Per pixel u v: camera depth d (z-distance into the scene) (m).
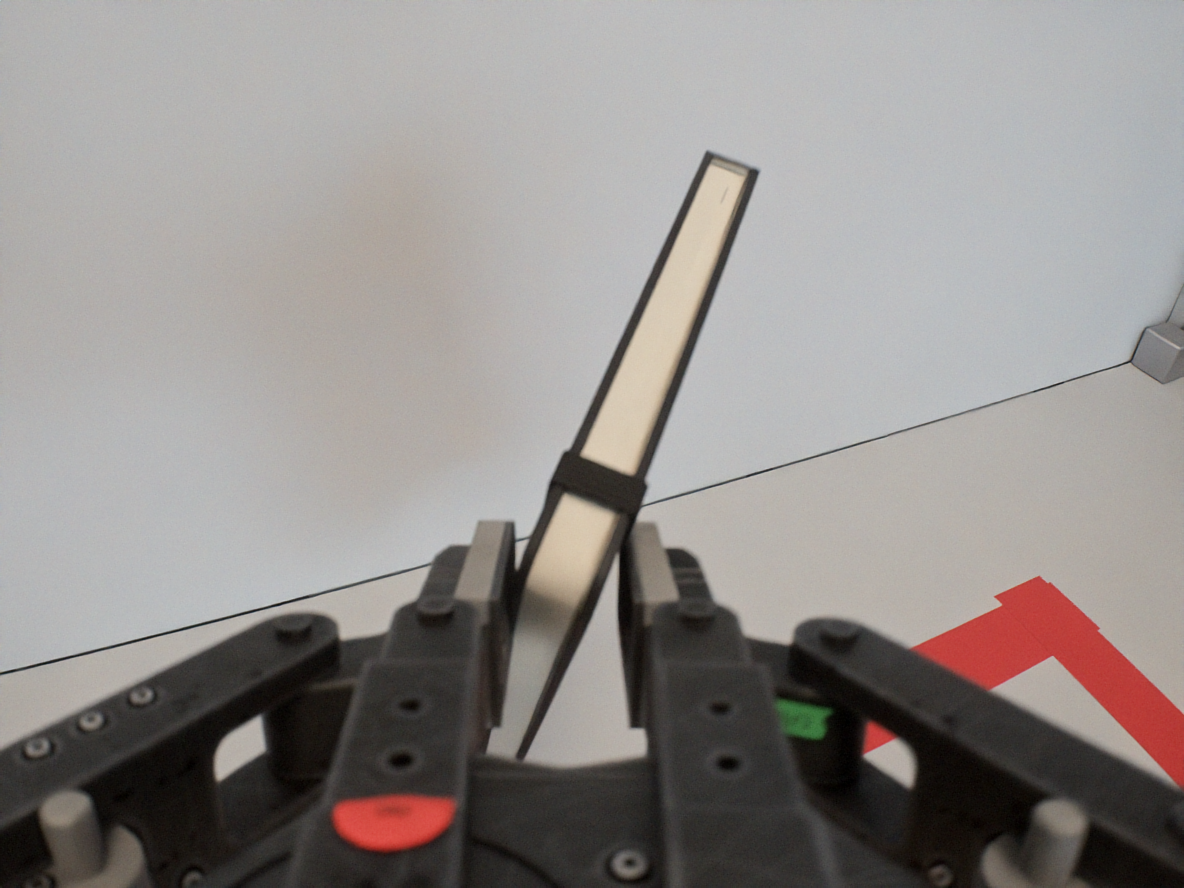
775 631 0.402
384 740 0.072
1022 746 0.078
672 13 0.313
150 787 0.076
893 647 0.100
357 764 0.068
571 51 0.306
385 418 0.369
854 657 0.097
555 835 0.068
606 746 0.347
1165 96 0.467
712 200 0.176
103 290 0.283
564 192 0.341
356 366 0.347
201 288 0.299
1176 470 0.518
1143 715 0.356
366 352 0.345
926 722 0.083
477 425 0.393
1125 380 0.614
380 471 0.385
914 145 0.404
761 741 0.072
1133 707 0.360
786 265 0.416
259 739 0.341
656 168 0.352
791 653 0.104
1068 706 0.363
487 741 0.222
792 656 0.103
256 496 0.363
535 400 0.399
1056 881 0.066
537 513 0.445
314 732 0.099
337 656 0.102
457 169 0.315
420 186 0.313
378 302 0.334
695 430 0.459
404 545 0.418
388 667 0.084
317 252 0.311
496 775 0.077
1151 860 0.061
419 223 0.322
